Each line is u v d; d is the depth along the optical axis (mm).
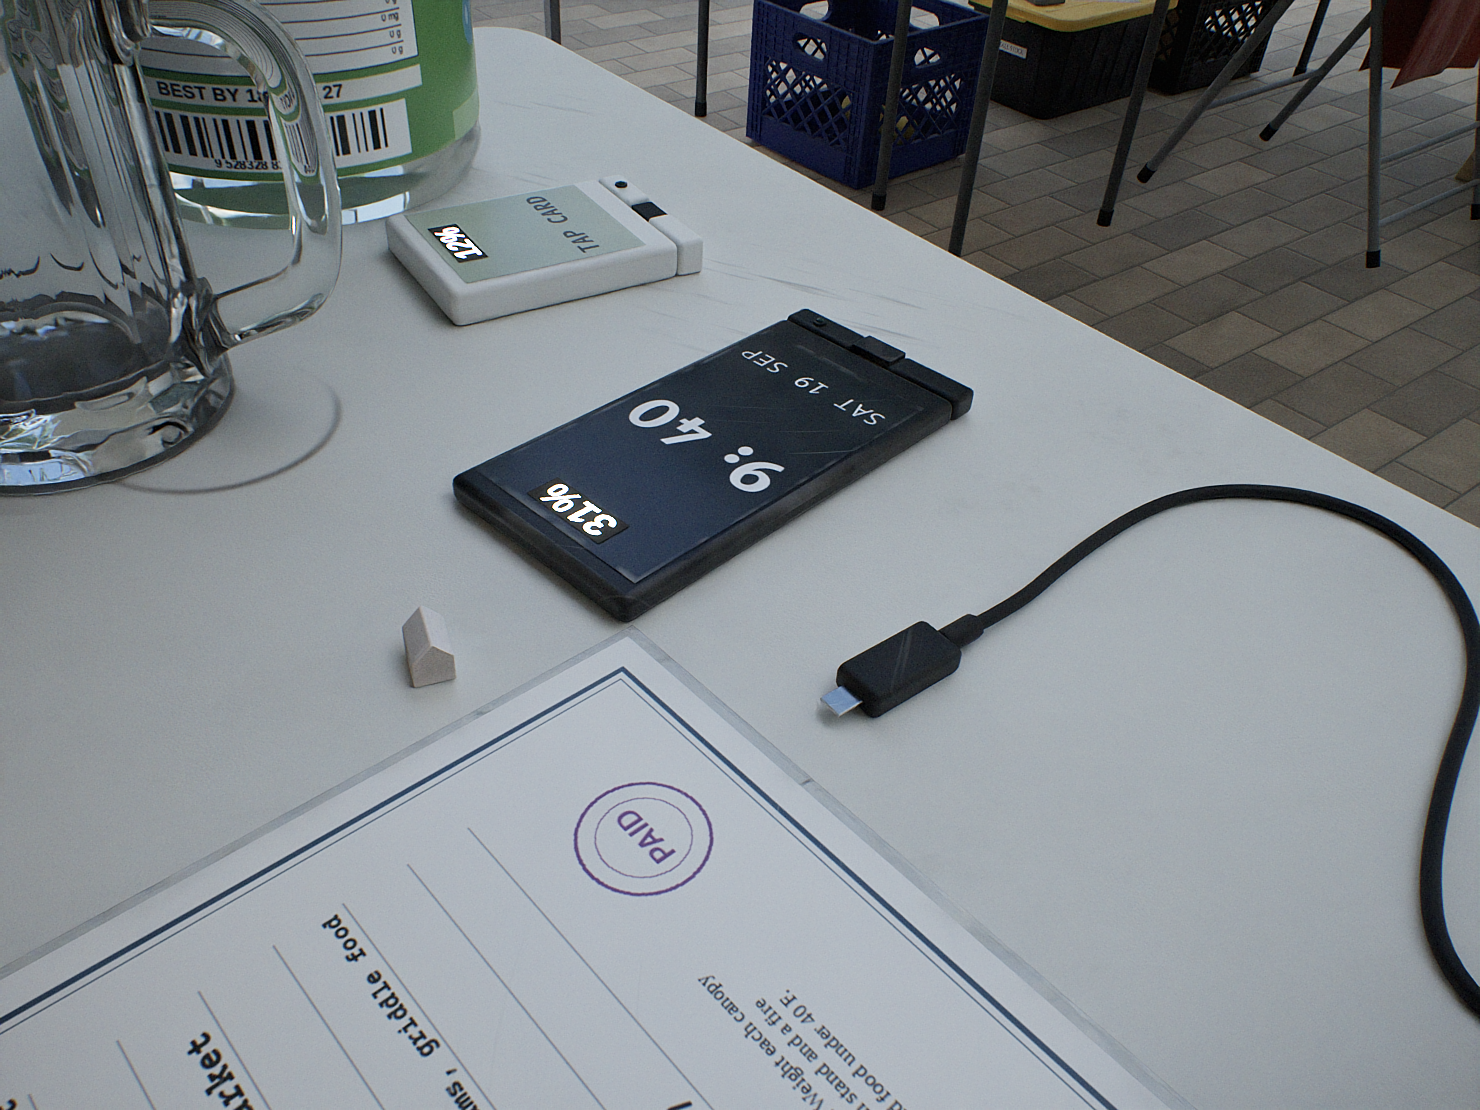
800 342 405
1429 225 2391
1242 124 2786
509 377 396
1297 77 2492
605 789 264
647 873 248
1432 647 318
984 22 2372
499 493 332
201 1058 214
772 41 2388
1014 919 247
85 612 301
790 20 2328
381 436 366
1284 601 329
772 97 2770
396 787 262
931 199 2374
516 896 242
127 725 274
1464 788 281
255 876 243
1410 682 307
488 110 578
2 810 254
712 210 506
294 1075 213
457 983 227
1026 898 251
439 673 286
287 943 232
